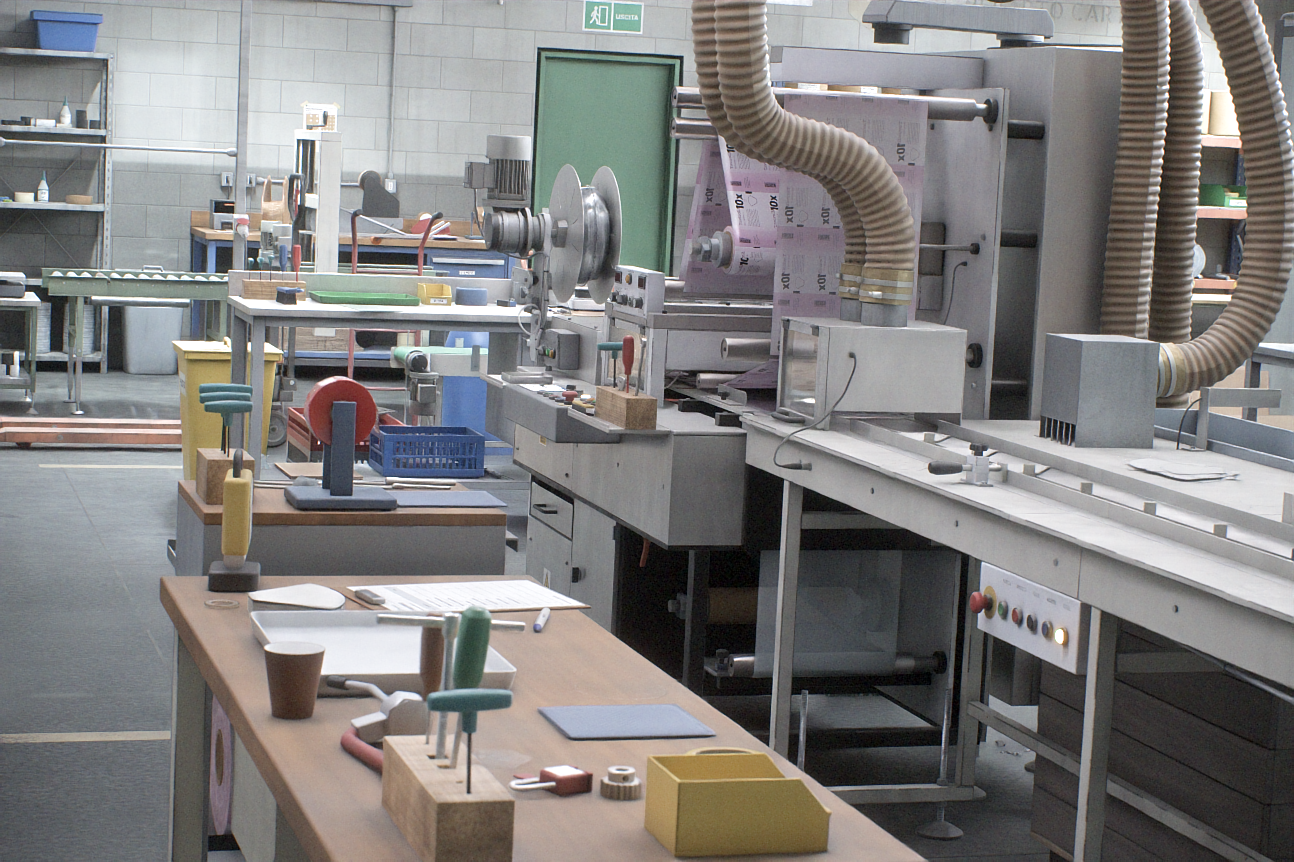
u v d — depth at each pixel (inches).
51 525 377.23
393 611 138.49
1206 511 180.07
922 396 224.95
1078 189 240.71
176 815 151.61
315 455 409.88
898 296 223.42
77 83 605.43
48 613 311.31
